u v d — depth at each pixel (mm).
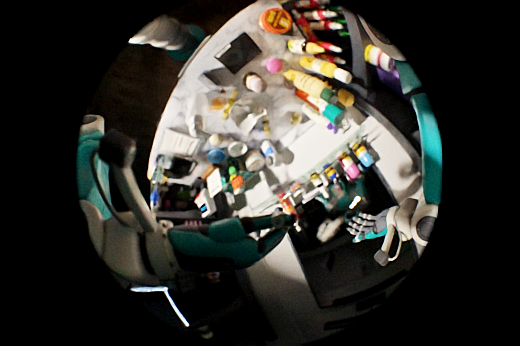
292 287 392
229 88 333
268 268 504
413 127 159
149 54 411
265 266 508
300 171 542
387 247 67
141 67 455
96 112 366
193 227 67
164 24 83
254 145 602
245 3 336
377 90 254
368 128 360
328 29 186
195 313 273
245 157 620
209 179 616
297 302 339
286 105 466
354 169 320
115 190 1218
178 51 479
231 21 152
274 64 291
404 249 146
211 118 399
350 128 417
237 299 392
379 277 169
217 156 560
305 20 191
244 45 223
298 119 503
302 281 379
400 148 253
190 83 267
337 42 263
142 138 989
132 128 825
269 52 264
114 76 313
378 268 192
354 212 336
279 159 529
